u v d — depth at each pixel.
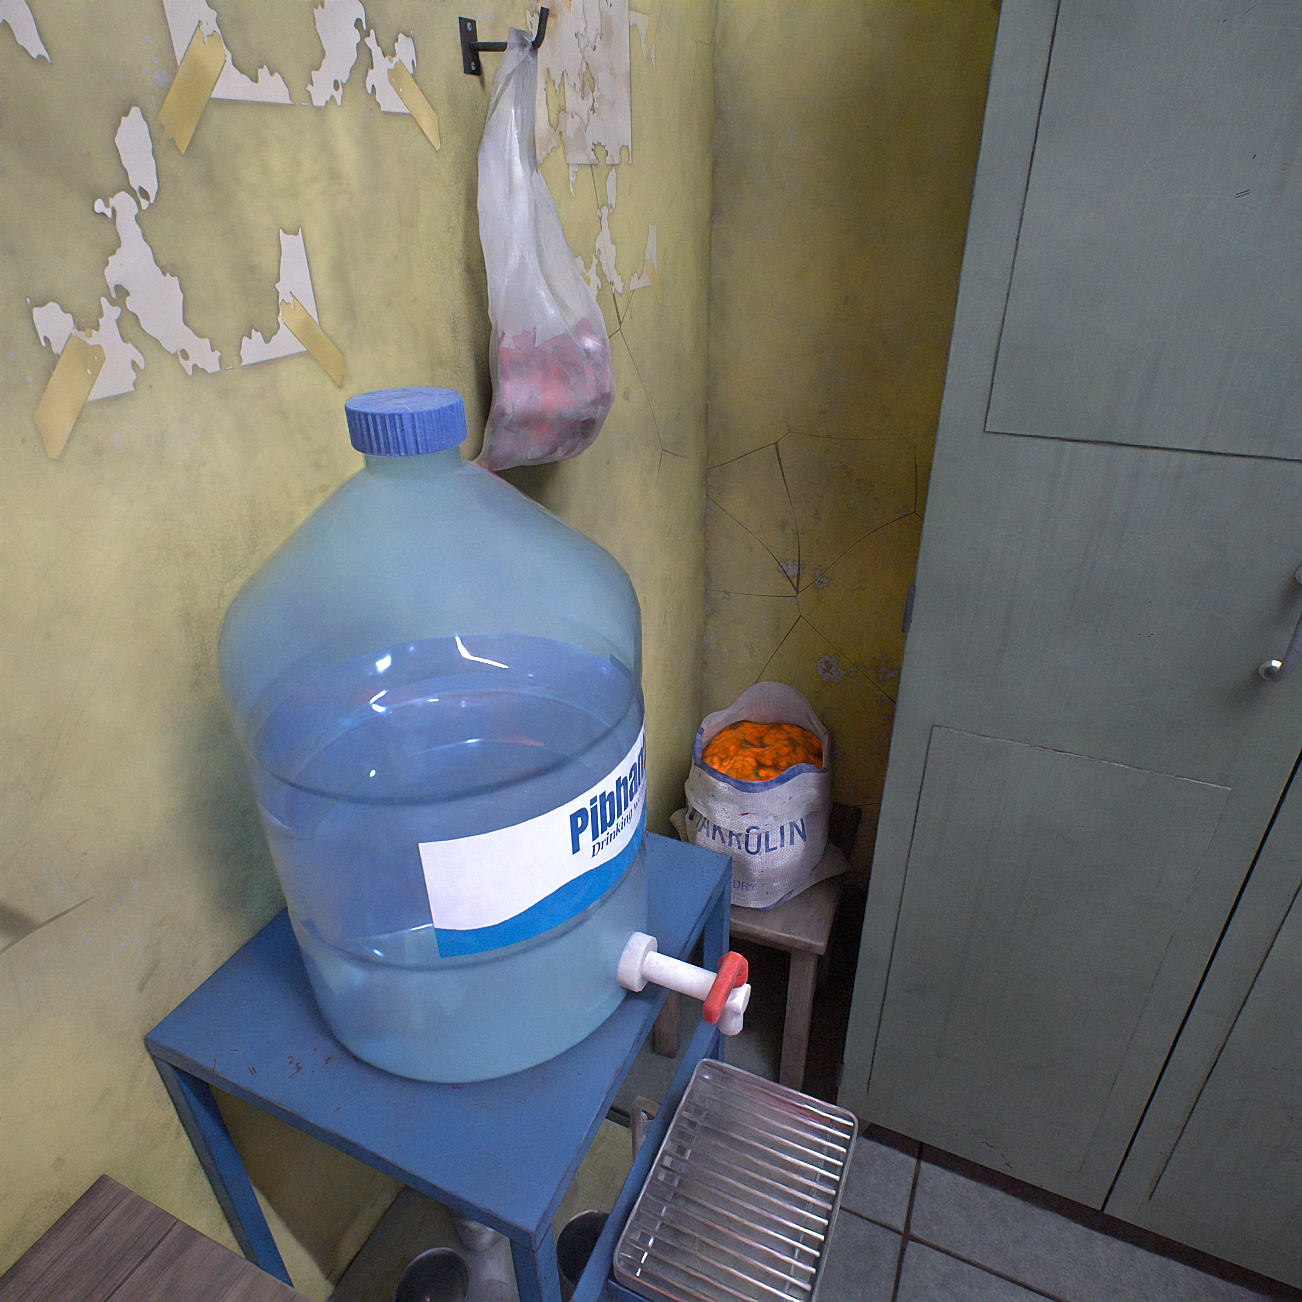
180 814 0.622
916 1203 1.354
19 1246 0.571
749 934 1.321
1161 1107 1.111
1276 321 0.699
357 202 0.664
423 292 0.751
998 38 0.693
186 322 0.554
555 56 0.859
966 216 1.161
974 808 1.022
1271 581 0.787
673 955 0.682
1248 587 0.797
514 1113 0.569
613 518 1.186
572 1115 0.567
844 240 1.236
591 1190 0.998
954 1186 1.376
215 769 0.643
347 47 0.626
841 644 1.532
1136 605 0.845
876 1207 1.349
